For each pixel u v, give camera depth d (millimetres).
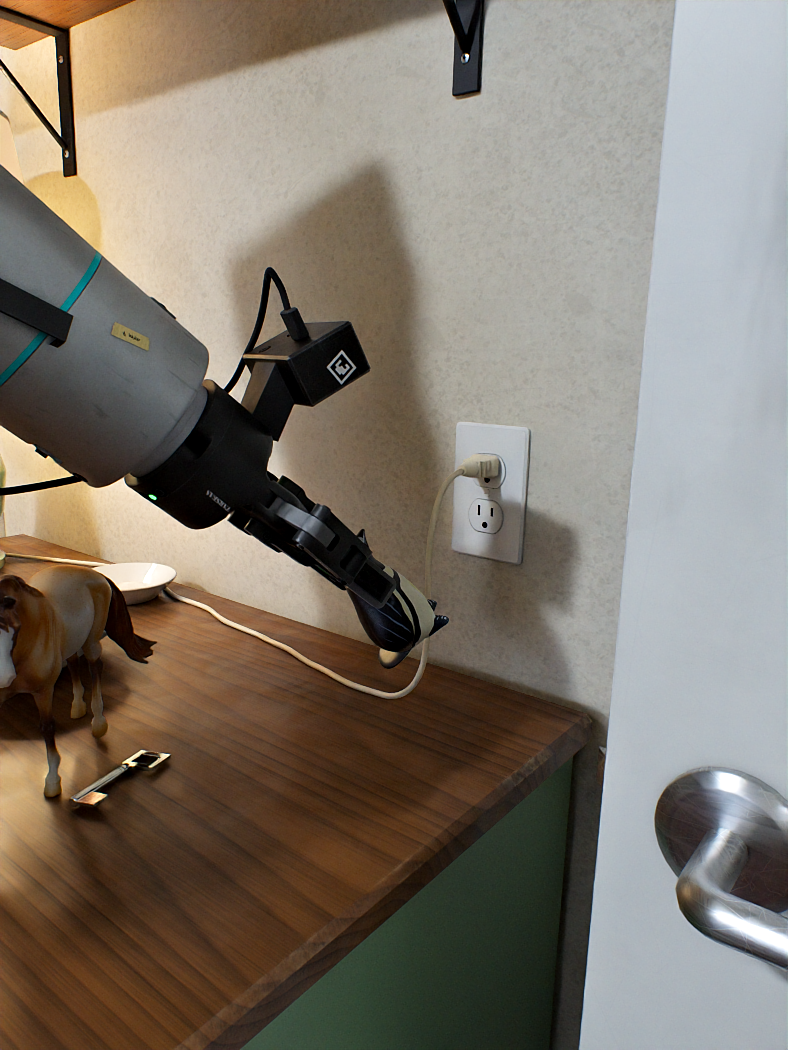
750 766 331
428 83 637
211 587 917
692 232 312
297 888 405
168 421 382
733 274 305
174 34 812
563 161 578
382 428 722
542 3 570
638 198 549
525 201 601
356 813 472
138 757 525
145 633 758
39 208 353
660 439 333
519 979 612
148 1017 325
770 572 314
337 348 443
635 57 536
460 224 639
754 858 327
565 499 619
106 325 360
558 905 656
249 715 595
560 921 685
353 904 395
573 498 615
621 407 580
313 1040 403
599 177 564
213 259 828
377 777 513
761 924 277
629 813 369
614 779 371
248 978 347
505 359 633
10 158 857
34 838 440
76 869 415
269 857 429
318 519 420
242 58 759
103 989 339
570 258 586
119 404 369
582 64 559
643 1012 381
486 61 603
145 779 503
